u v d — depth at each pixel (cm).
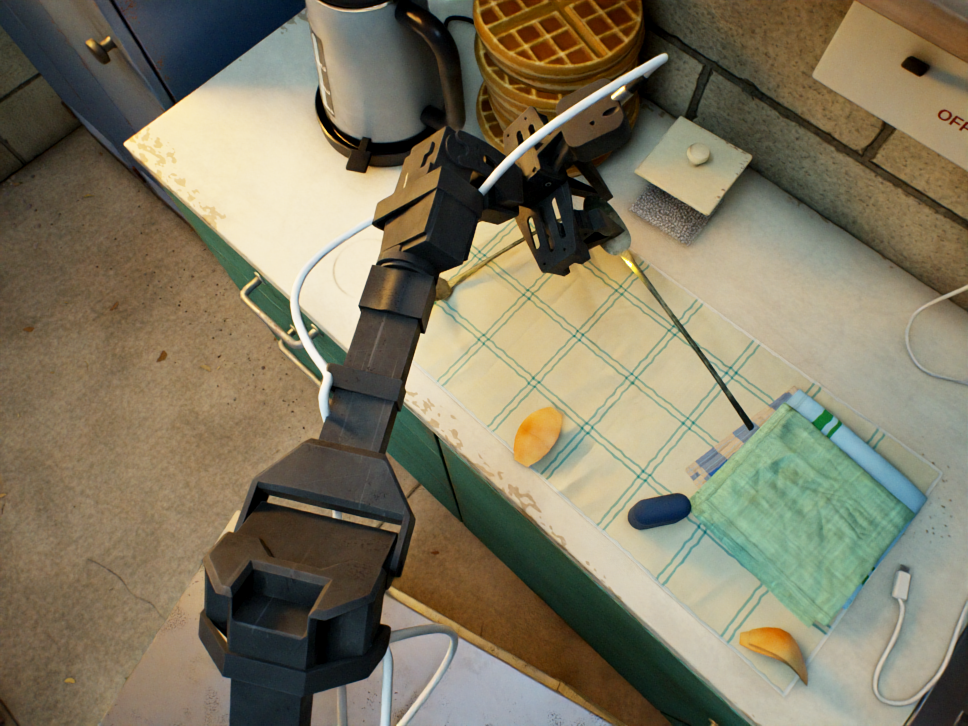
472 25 96.4
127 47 87.8
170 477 164.5
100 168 197.3
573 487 72.6
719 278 81.5
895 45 56.8
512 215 57.4
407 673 66.8
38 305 181.6
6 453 167.2
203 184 87.3
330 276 82.3
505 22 71.9
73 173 196.8
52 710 146.7
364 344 47.5
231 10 95.4
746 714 64.9
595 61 69.9
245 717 39.1
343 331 79.6
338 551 40.8
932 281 80.4
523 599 153.4
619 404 75.9
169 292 182.6
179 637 68.3
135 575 156.4
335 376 46.0
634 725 144.2
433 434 83.1
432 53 79.7
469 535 158.7
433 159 51.7
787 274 81.6
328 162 88.3
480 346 78.6
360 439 44.8
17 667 149.8
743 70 77.9
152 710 66.0
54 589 155.6
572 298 80.6
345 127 84.6
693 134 78.7
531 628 151.2
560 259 58.5
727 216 84.6
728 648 66.9
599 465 73.4
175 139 89.9
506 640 150.4
